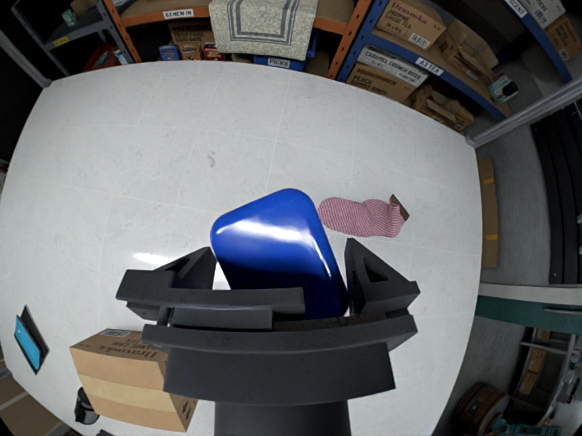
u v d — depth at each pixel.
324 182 0.458
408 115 0.533
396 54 0.550
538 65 0.369
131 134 0.405
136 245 0.377
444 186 0.517
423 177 0.507
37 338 0.254
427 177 0.509
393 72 0.681
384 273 0.107
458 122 0.912
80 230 0.352
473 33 0.440
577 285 0.272
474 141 0.547
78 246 0.346
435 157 0.527
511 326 1.496
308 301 0.119
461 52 0.457
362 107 0.507
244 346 0.061
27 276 0.286
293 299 0.073
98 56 0.676
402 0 0.375
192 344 0.060
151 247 0.383
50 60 0.400
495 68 0.664
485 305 0.837
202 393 0.050
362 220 0.445
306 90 0.488
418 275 0.465
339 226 0.445
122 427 0.277
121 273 0.362
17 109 0.321
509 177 0.698
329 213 0.445
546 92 0.381
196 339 0.062
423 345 0.442
